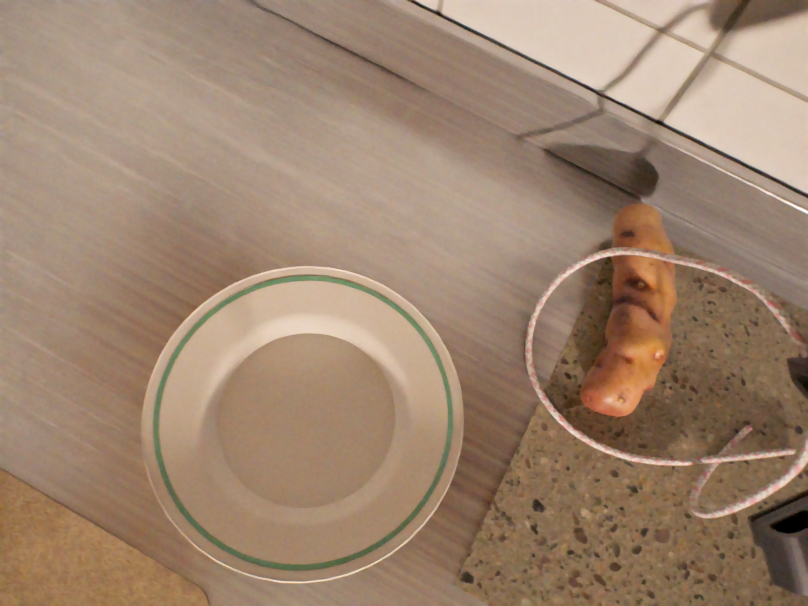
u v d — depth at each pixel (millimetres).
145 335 403
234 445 375
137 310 408
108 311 406
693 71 385
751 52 356
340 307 401
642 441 409
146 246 423
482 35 435
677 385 425
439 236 446
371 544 353
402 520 359
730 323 444
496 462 397
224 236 431
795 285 460
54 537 357
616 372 386
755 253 462
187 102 463
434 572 372
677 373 427
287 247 432
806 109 369
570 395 415
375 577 368
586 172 476
